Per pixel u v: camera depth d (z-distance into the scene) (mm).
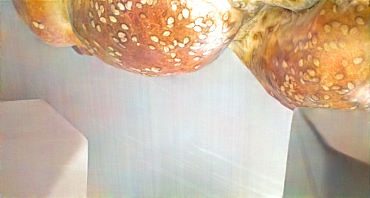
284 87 334
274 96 352
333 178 101
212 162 477
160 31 331
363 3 310
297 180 120
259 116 443
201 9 327
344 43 312
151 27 331
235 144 462
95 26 344
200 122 462
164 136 479
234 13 334
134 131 486
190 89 450
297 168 121
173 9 326
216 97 446
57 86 487
